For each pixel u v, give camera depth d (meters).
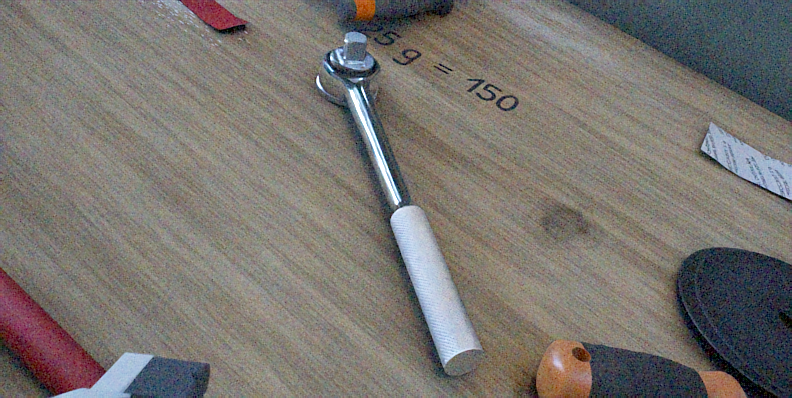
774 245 0.474
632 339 0.371
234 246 0.350
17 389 0.267
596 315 0.378
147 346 0.295
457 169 0.448
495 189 0.442
